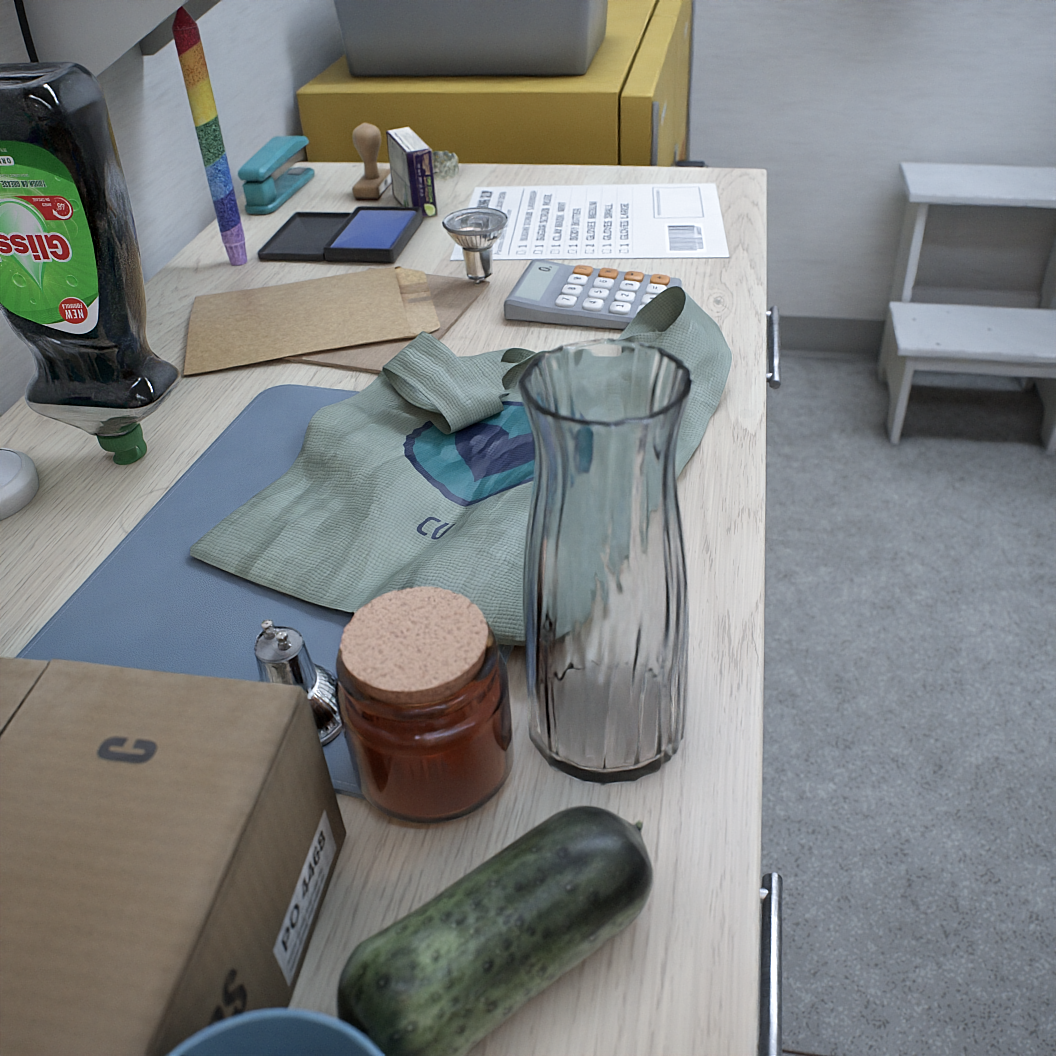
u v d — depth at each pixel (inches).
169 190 41.26
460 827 18.64
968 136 83.88
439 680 16.61
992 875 54.02
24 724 15.42
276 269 38.87
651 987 16.06
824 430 88.55
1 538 26.28
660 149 54.70
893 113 83.93
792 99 84.81
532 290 34.54
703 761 19.54
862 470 83.63
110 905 12.96
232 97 45.73
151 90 39.28
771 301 96.66
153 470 28.41
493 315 34.82
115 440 27.92
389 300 35.06
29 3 31.13
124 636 22.86
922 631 68.75
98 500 27.40
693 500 26.06
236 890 13.76
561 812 16.78
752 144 87.80
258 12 47.40
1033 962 50.03
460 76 50.93
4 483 26.81
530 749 19.99
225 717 15.43
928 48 80.28
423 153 40.49
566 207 42.22
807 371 96.59
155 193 40.26
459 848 18.28
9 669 16.43
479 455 27.66
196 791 14.36
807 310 96.53
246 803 14.19
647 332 32.30
